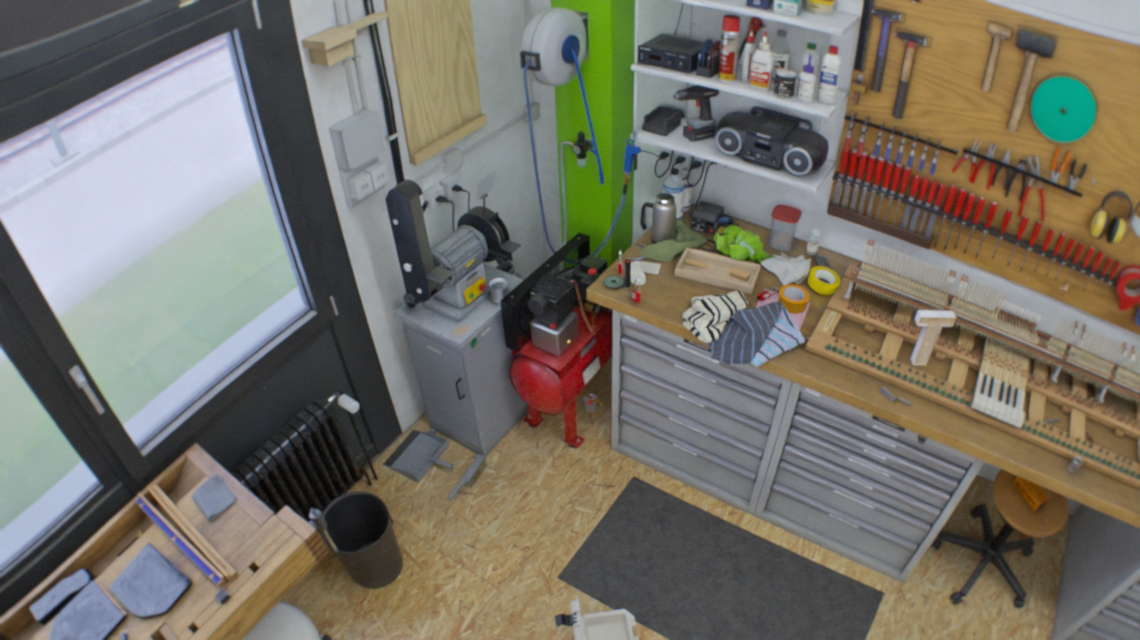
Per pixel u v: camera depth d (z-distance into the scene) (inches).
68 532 68.47
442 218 113.86
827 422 90.59
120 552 70.51
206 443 86.85
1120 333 82.29
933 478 83.72
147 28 57.85
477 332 103.58
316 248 92.23
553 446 123.25
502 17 106.24
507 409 122.15
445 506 113.83
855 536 100.74
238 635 64.99
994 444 75.59
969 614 93.38
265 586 66.91
